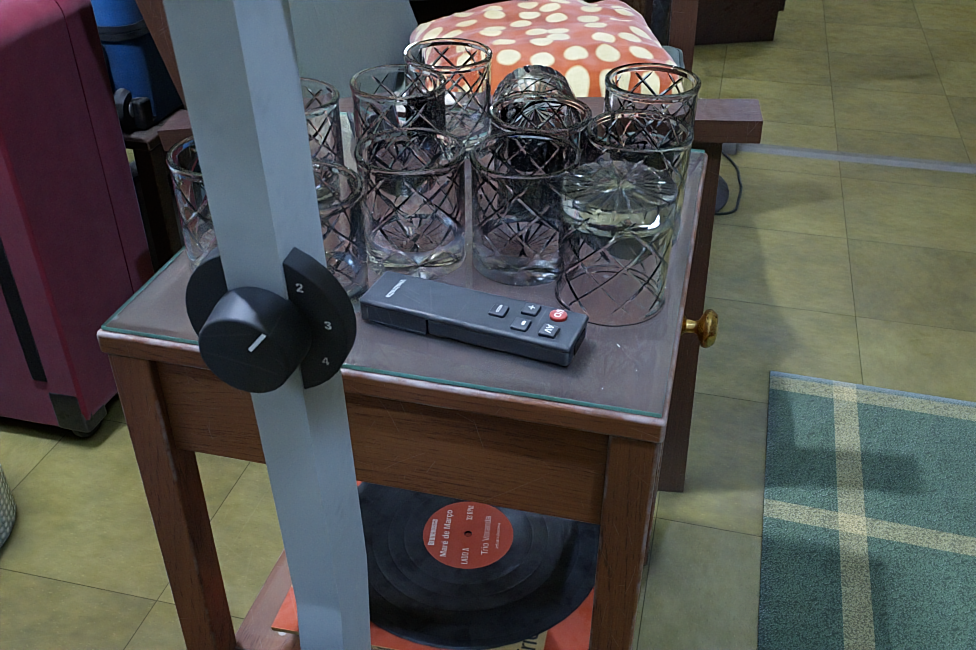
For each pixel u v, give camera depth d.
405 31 1.621
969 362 1.664
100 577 1.265
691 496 1.392
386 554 1.045
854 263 1.935
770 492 1.395
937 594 1.247
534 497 0.717
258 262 0.477
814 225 2.064
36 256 1.278
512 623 0.971
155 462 0.785
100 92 1.354
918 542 1.320
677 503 1.381
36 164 1.249
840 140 2.429
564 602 0.993
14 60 1.186
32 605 1.228
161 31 1.168
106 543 1.313
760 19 3.014
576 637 0.960
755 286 1.862
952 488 1.406
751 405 1.564
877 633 1.196
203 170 0.451
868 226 2.061
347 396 0.706
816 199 2.164
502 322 0.689
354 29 1.404
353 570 0.663
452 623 0.971
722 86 2.734
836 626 1.204
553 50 1.348
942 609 1.228
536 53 1.342
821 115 2.562
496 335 0.682
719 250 1.975
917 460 1.454
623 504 0.687
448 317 0.694
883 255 1.961
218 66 0.415
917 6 3.358
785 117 2.550
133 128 1.515
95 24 1.324
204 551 0.860
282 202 0.467
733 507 1.375
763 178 2.250
